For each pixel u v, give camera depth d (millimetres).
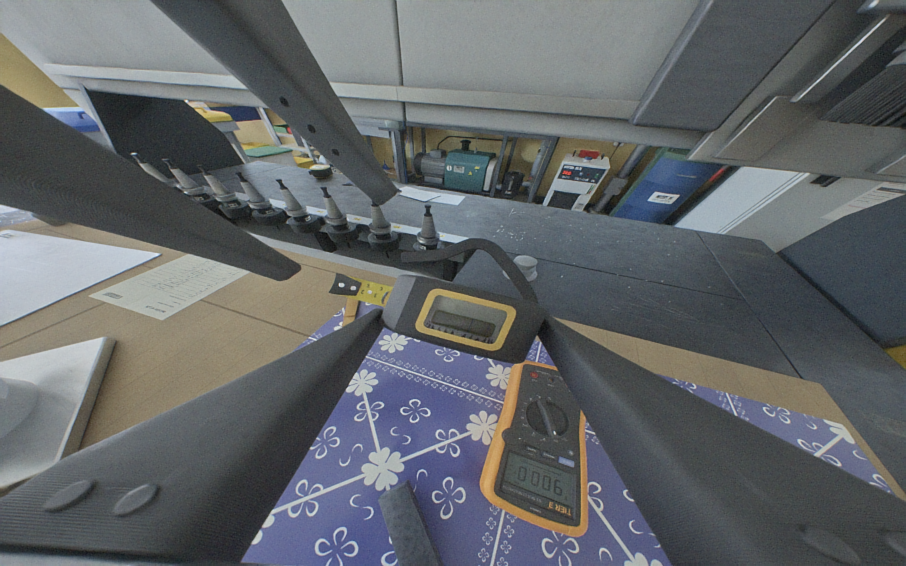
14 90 2936
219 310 354
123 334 316
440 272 691
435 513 197
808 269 537
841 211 787
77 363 269
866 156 275
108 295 367
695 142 338
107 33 485
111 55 524
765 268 536
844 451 246
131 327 325
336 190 786
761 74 238
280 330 332
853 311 440
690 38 234
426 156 2539
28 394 235
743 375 310
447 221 646
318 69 81
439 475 216
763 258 569
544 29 297
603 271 499
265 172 895
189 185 594
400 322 92
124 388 263
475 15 306
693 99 266
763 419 267
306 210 549
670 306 425
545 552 183
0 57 2794
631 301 430
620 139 362
